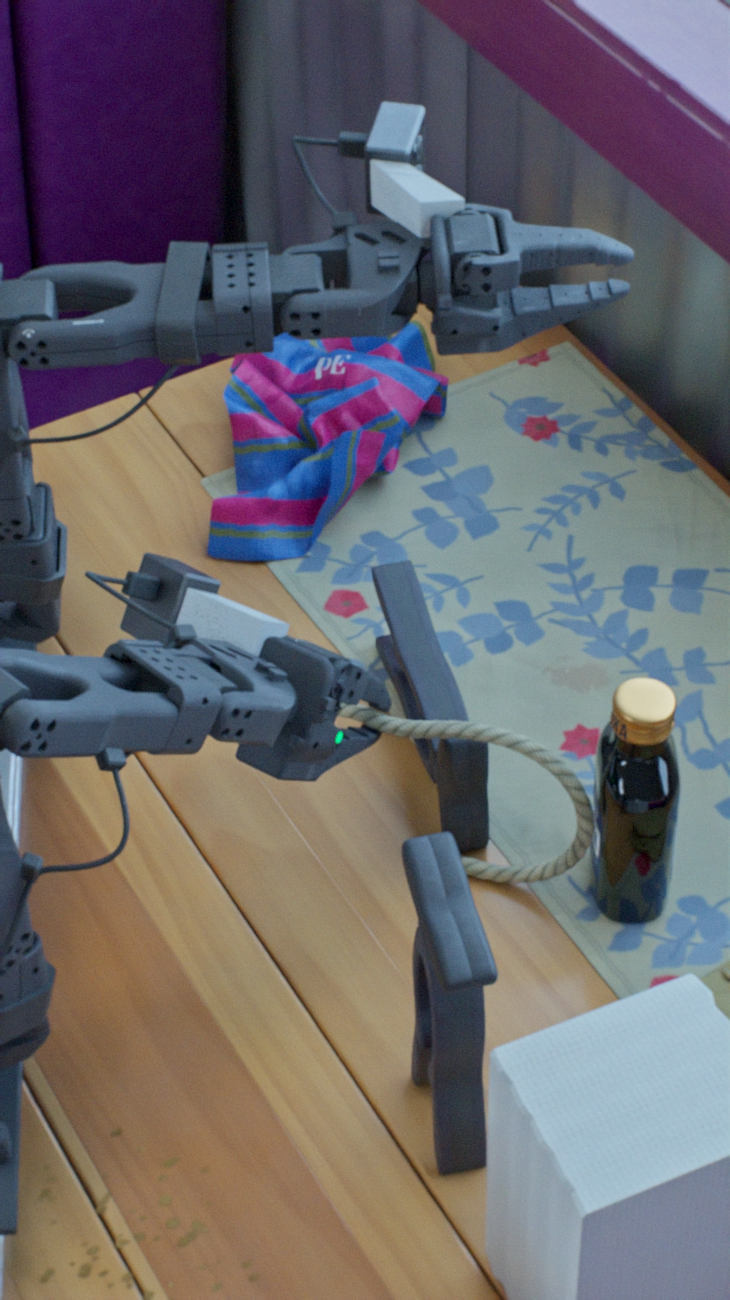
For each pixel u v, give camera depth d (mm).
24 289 1141
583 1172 905
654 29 1387
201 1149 1109
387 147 1148
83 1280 1061
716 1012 959
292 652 1119
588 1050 947
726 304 1421
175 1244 1073
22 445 1157
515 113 1555
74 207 1944
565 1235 926
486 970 972
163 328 1119
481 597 1379
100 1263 1067
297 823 1256
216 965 1188
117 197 1961
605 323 1568
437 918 993
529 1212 966
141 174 1955
